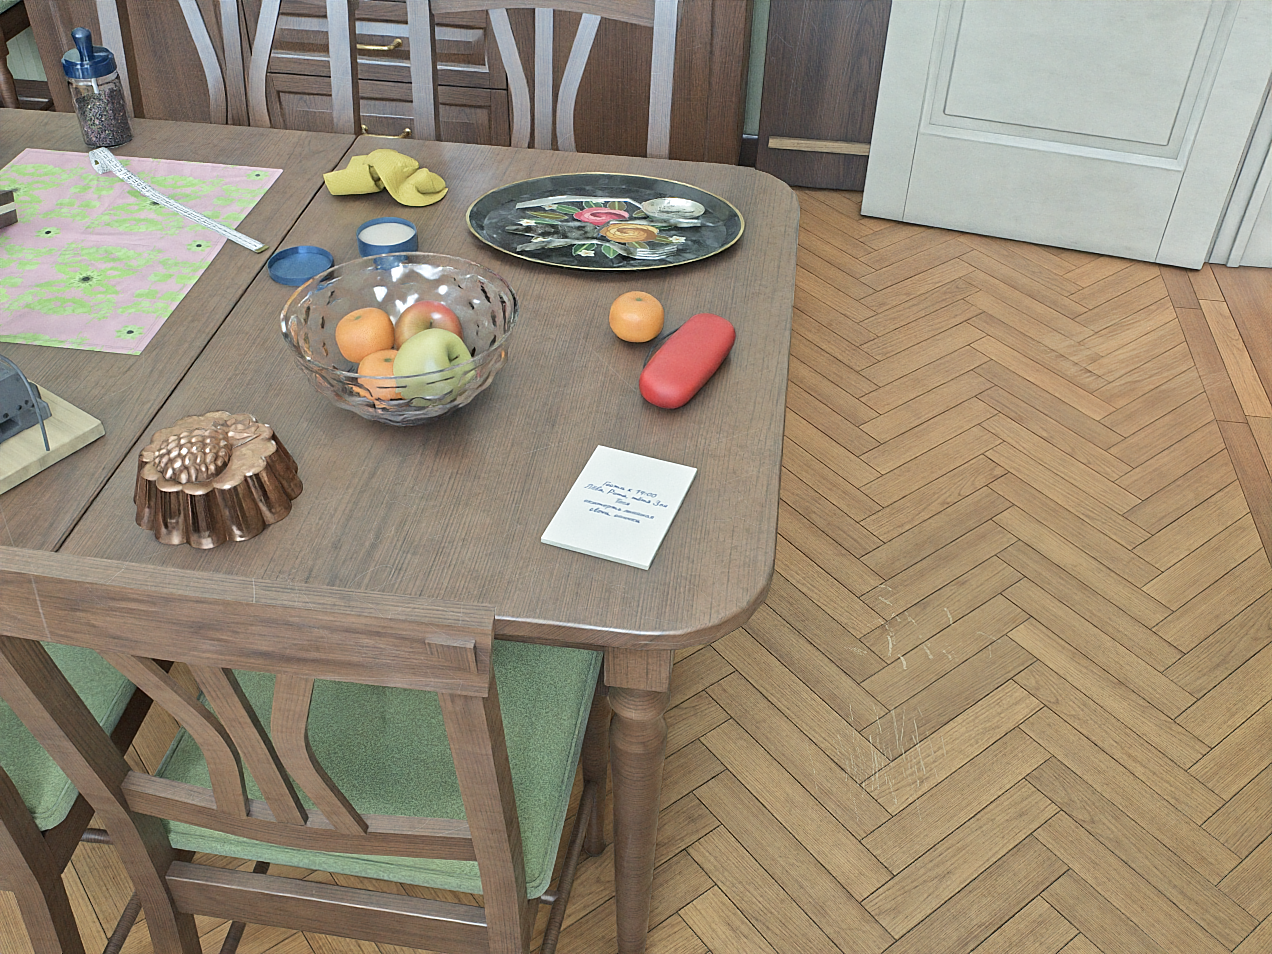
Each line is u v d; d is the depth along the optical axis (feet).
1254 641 6.854
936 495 7.762
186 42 9.669
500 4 6.031
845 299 9.543
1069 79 9.379
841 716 6.389
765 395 4.356
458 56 9.454
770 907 5.539
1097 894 5.623
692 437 4.162
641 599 3.571
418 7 6.000
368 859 3.944
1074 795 6.037
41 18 9.699
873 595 7.070
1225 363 8.968
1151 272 9.954
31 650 3.120
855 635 6.828
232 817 3.586
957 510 7.656
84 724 3.403
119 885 5.559
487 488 3.937
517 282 4.911
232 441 3.783
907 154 10.103
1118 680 6.620
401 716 4.357
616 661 3.871
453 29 9.338
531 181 5.486
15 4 10.049
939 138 9.942
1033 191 9.972
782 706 6.431
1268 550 7.430
